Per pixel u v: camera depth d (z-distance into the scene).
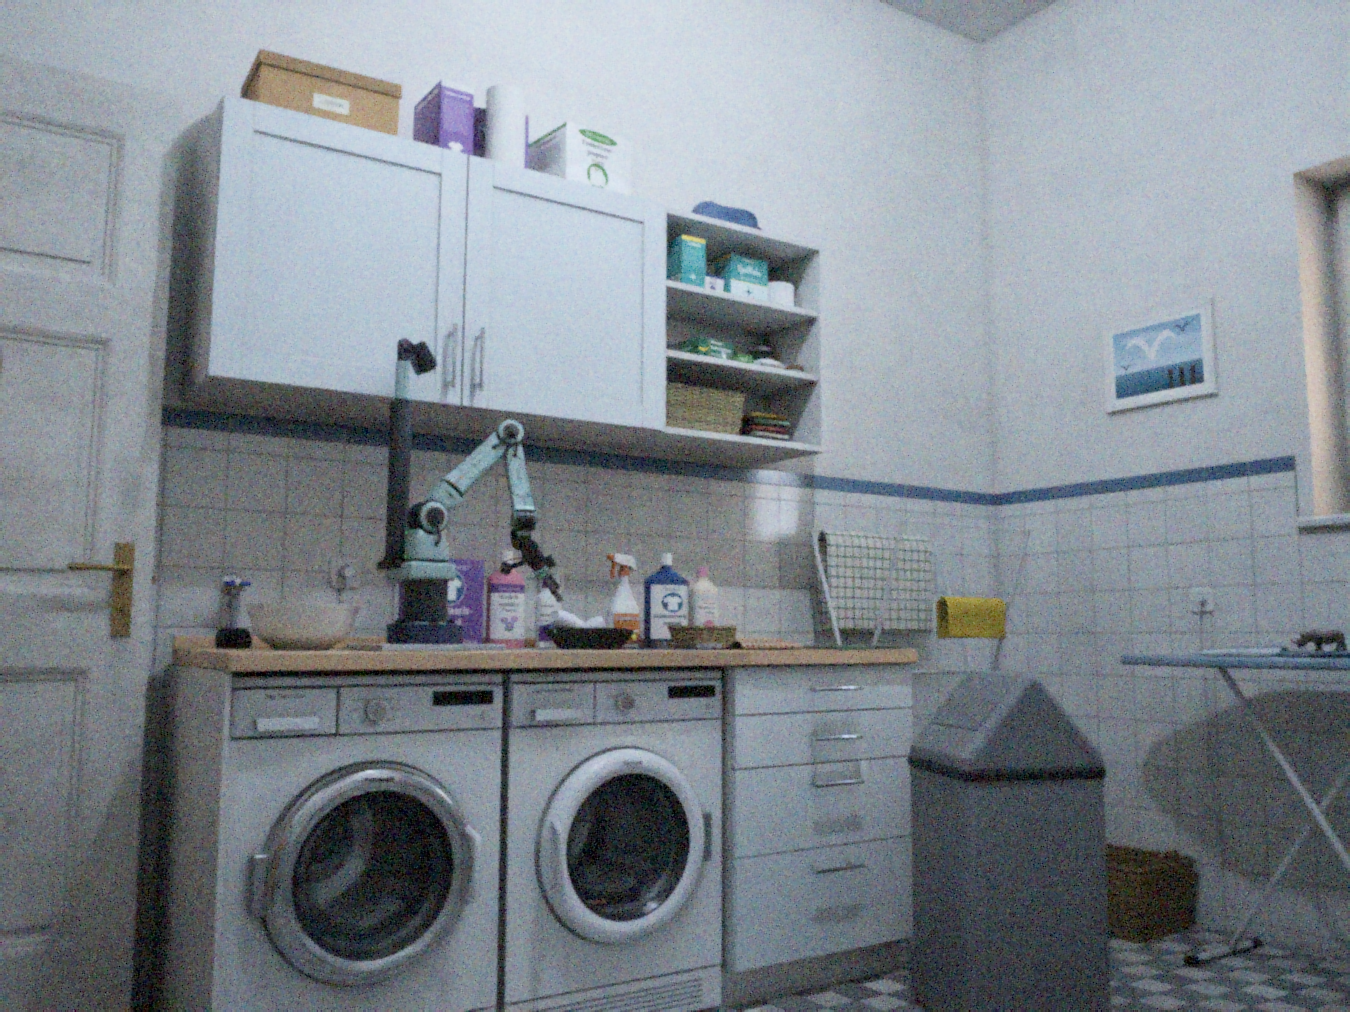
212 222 2.639
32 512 2.472
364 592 3.043
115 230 2.615
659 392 3.242
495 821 2.526
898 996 2.934
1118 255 4.073
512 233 3.037
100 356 2.579
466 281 2.940
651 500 3.578
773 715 2.936
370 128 2.878
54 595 2.474
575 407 3.085
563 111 3.542
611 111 3.643
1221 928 3.574
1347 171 3.531
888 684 3.169
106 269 2.603
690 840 2.757
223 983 2.183
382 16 3.234
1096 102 4.194
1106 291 4.107
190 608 2.796
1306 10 3.543
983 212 4.610
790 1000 2.901
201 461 2.843
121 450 2.577
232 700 2.241
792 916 2.909
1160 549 3.848
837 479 4.019
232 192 2.629
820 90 4.167
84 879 2.453
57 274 2.540
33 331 2.501
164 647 2.755
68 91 2.582
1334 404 3.556
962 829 2.645
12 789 2.401
